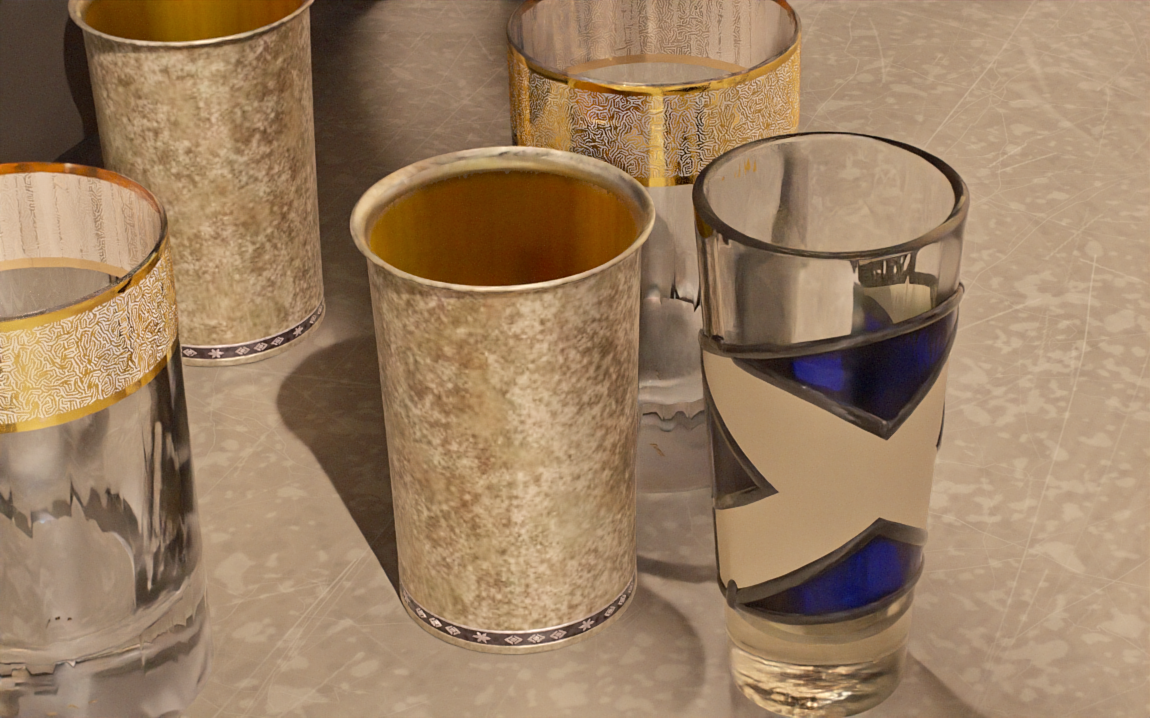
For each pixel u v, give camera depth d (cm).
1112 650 37.7
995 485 41.6
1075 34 57.1
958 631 38.2
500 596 37.5
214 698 37.3
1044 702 36.7
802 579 34.9
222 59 42.4
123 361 33.5
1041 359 45.0
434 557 37.6
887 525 34.6
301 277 45.6
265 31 42.5
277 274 45.0
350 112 54.5
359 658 38.1
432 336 35.4
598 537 37.6
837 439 33.6
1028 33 57.2
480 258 38.8
